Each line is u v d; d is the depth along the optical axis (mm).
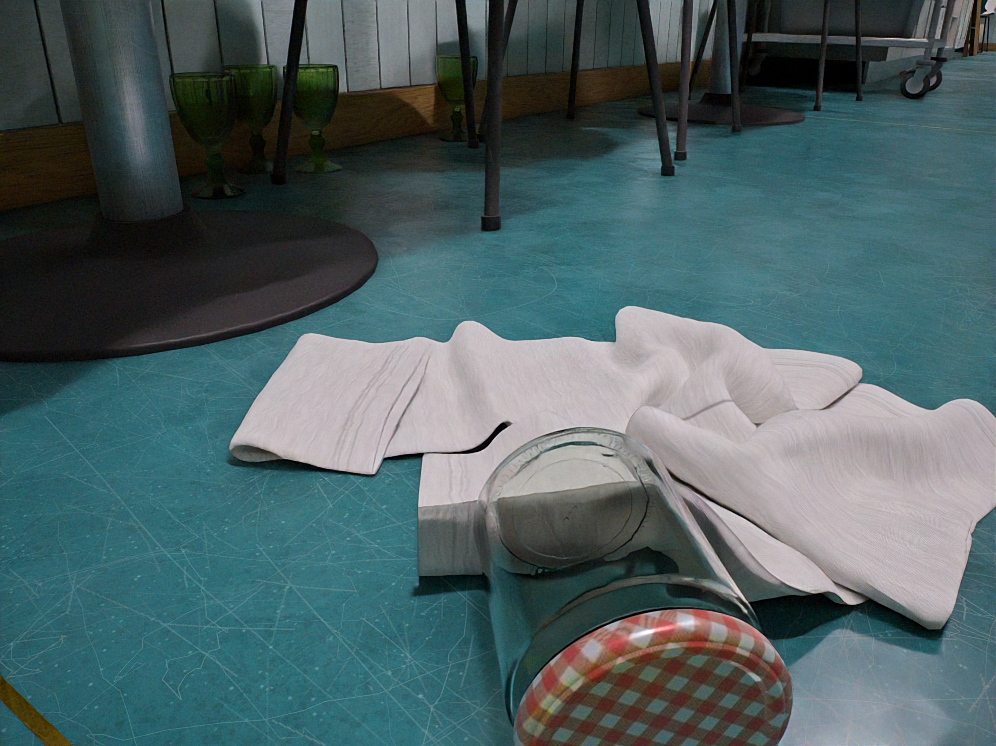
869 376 542
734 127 1735
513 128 1758
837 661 298
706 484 367
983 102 2641
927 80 2629
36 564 347
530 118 1941
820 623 318
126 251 692
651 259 802
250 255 726
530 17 1913
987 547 364
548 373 525
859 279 748
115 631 310
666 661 203
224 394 508
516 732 212
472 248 834
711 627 202
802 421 375
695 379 438
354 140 1498
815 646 306
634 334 520
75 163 1053
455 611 323
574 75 1858
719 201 1065
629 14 2361
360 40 1453
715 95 2016
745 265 786
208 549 359
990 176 1289
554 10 1997
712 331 488
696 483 374
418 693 283
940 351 585
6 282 659
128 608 322
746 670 209
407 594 333
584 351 530
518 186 1145
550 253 819
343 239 819
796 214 1000
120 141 669
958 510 348
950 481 402
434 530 316
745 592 306
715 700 213
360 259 759
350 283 696
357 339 596
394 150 1451
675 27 2680
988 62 6228
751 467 350
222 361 556
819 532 334
